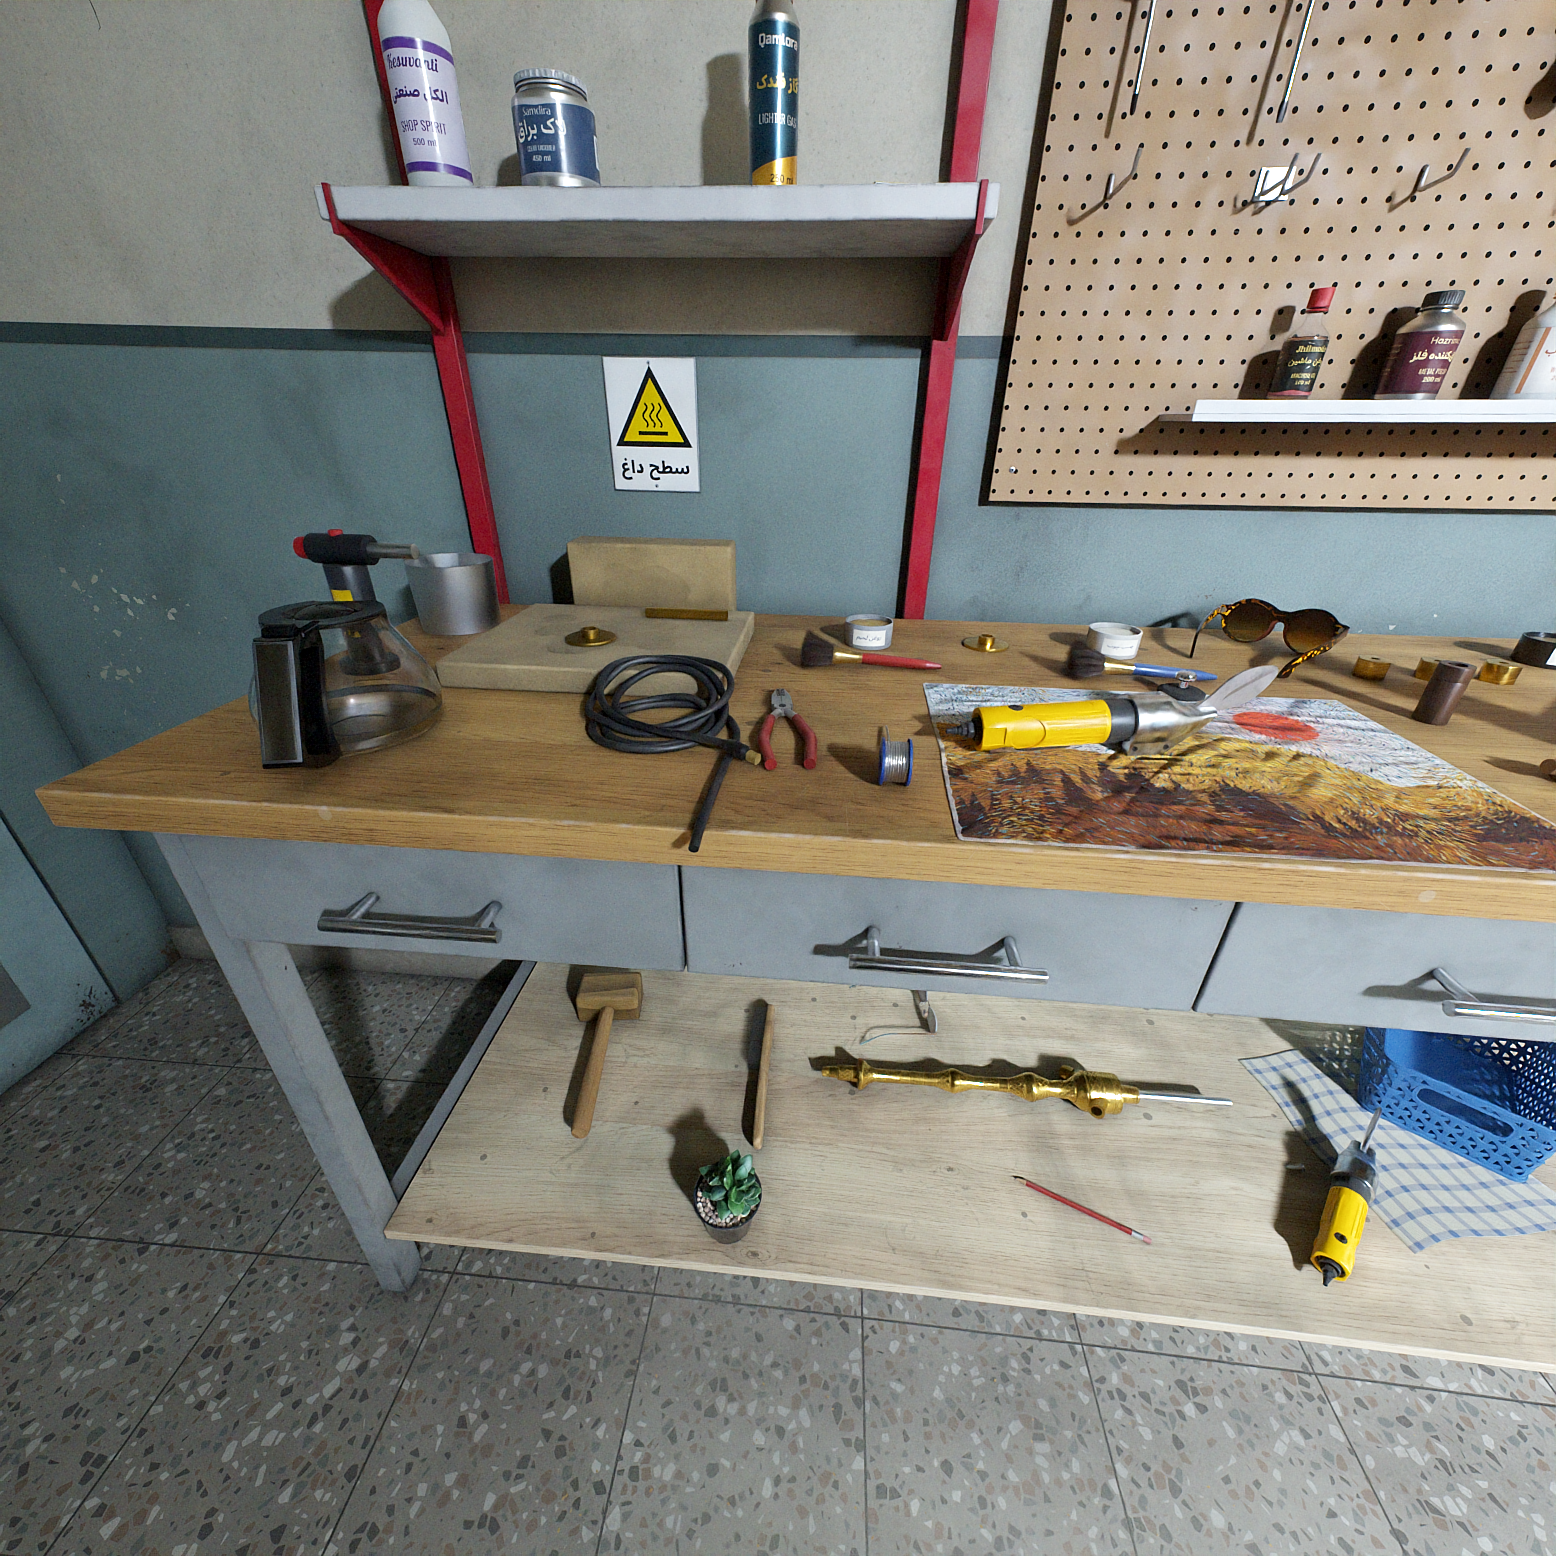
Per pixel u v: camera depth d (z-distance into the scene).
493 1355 0.912
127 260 0.925
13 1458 0.827
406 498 1.038
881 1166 0.981
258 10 0.795
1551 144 0.738
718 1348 0.921
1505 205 0.763
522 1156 0.988
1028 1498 0.801
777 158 0.709
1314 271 0.801
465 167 0.760
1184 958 0.540
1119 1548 0.769
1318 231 0.785
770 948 0.574
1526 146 0.740
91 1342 0.925
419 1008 1.434
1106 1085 1.040
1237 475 0.906
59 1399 0.874
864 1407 0.869
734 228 0.711
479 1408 0.865
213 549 1.105
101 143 0.868
